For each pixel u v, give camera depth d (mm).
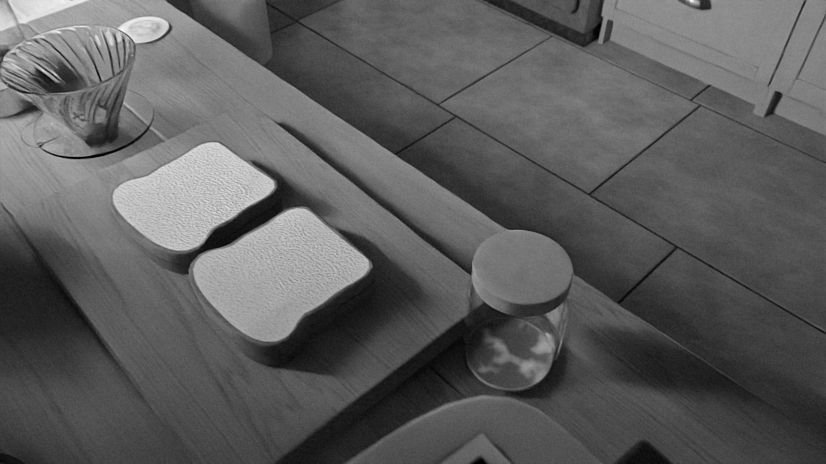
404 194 663
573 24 2462
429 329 526
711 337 1660
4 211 648
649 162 2092
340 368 503
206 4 2240
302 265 536
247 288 520
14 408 509
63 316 566
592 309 570
